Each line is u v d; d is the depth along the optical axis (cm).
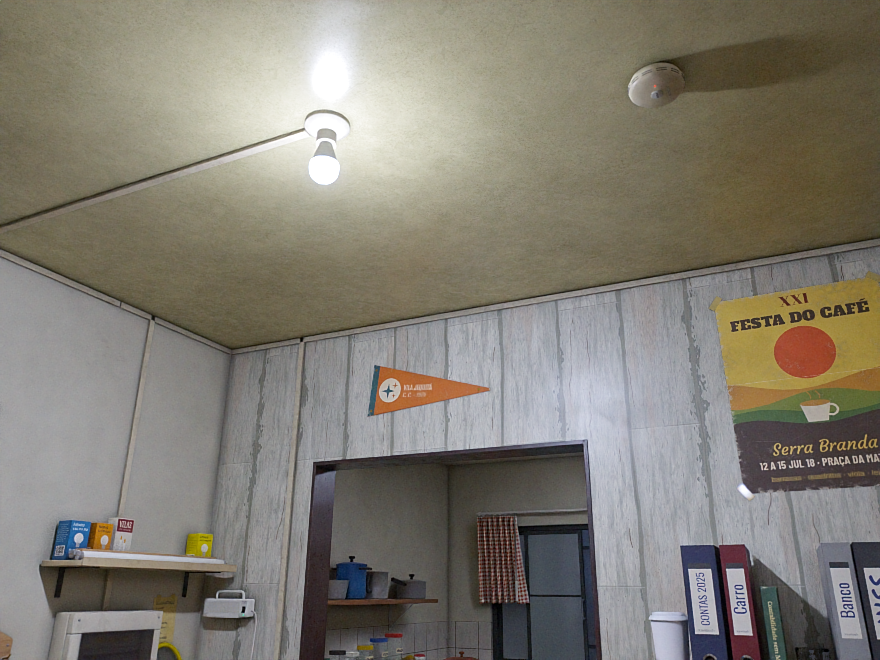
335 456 247.9
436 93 138.2
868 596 144.8
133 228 190.7
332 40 125.1
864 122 145.6
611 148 154.8
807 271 198.5
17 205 179.8
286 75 133.7
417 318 250.3
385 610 364.6
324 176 141.4
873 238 192.8
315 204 178.2
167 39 125.2
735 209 178.9
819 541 176.4
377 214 182.6
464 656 416.4
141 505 235.2
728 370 199.1
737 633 152.7
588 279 219.4
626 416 207.7
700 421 198.1
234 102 141.2
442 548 435.0
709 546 160.6
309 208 180.0
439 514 438.0
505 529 419.4
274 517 250.9
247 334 268.8
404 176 165.8
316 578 240.7
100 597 216.4
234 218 185.2
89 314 227.6
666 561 190.3
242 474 263.4
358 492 357.5
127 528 221.5
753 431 191.1
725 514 187.7
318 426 255.3
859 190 170.0
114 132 150.8
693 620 157.2
